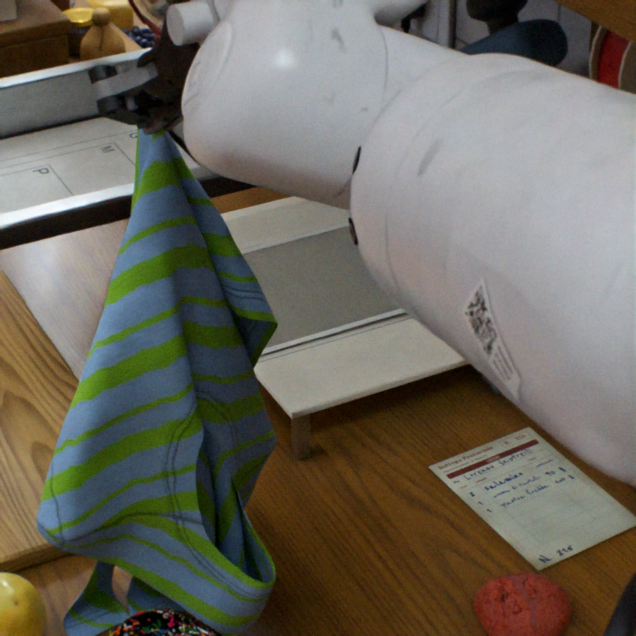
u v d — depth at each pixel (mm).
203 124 508
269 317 880
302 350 1178
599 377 277
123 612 994
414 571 1034
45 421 1163
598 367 277
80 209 1547
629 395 275
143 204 813
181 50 648
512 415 1199
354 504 1100
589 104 326
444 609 1000
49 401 1187
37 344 1262
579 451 300
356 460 1148
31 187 1750
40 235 1538
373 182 383
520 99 346
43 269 1411
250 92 496
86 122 1916
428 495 1109
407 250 362
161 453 873
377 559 1046
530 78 360
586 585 1018
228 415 897
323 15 508
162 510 898
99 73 692
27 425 1158
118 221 1495
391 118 387
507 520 1080
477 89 364
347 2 518
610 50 918
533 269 295
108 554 923
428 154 359
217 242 858
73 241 1459
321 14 508
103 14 2243
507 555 1048
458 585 1021
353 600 1009
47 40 2146
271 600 1009
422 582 1024
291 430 1143
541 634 961
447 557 1047
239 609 917
